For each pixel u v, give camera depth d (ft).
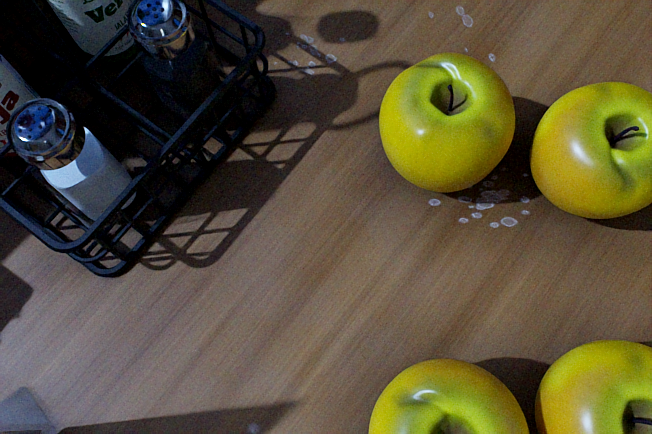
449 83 1.062
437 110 1.033
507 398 0.897
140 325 1.157
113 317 1.162
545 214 1.223
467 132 1.014
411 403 0.892
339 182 1.250
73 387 1.121
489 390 0.890
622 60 1.338
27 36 1.153
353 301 1.169
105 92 1.112
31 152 0.927
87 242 1.007
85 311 1.167
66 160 0.963
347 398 1.111
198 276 1.187
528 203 1.231
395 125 1.056
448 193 1.240
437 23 1.374
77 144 0.964
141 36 0.996
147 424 1.099
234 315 1.162
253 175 1.256
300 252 1.202
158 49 1.008
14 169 1.264
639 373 0.889
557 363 0.979
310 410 1.104
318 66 1.340
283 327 1.154
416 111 1.033
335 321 1.157
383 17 1.380
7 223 1.226
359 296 1.172
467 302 1.167
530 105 1.304
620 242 1.203
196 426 1.097
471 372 0.913
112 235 1.216
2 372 1.130
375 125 1.291
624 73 1.328
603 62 1.337
